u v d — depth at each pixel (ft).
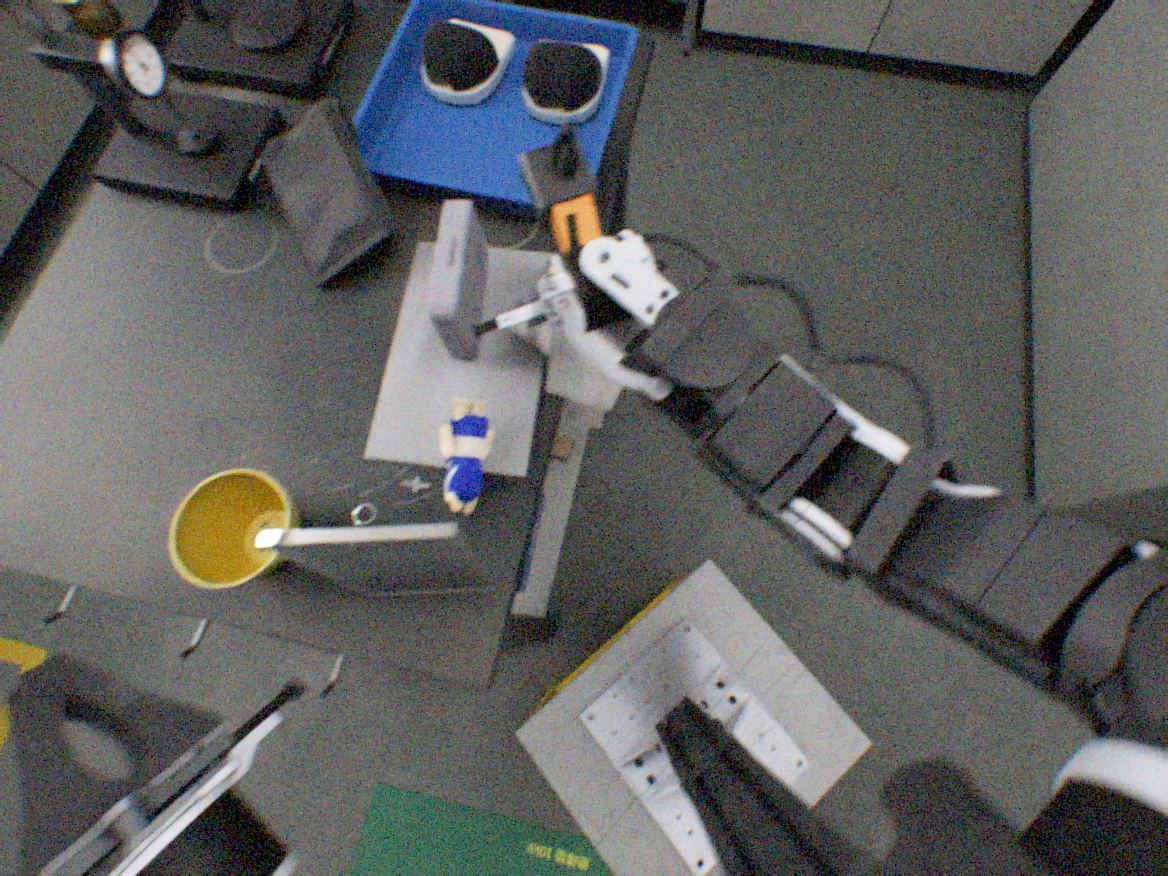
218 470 1.953
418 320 2.096
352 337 2.099
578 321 1.254
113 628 4.321
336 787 3.956
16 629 4.336
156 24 6.150
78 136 5.608
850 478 1.157
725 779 1.476
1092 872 0.508
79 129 5.446
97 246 2.251
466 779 3.953
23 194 5.098
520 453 1.929
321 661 4.213
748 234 5.278
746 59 5.945
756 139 5.618
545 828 3.840
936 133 5.589
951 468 1.093
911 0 5.020
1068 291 4.413
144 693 0.997
